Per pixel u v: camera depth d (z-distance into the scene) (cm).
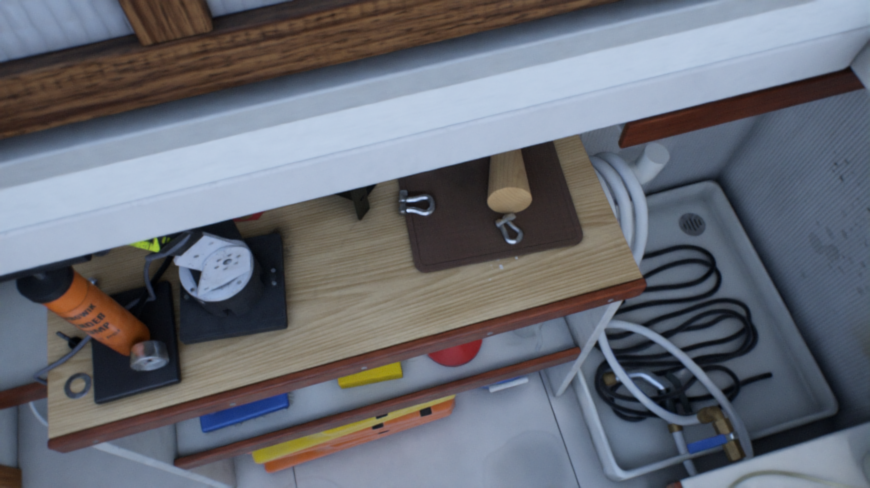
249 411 118.8
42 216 39.1
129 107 34.1
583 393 150.8
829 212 138.5
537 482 150.9
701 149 160.0
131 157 36.7
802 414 153.2
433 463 153.1
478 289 91.3
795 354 157.5
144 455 105.8
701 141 156.3
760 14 40.9
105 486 152.0
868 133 122.9
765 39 43.5
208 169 39.5
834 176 134.4
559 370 146.6
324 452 152.0
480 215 95.9
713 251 171.9
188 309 88.9
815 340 154.1
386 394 124.2
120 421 84.0
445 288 91.4
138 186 39.1
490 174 94.4
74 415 84.5
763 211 161.3
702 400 154.0
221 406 86.6
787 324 157.6
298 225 96.1
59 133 35.3
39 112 32.9
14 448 155.0
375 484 151.3
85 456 155.1
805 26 43.4
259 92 36.3
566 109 44.3
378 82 36.8
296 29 33.1
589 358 159.8
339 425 123.3
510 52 37.6
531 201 96.8
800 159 143.2
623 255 93.2
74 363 87.5
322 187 44.6
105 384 84.8
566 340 128.3
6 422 154.5
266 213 97.1
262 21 32.4
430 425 157.0
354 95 37.2
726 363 158.8
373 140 41.5
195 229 70.4
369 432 147.4
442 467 152.7
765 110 99.9
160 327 88.1
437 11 34.5
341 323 89.4
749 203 166.2
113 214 40.9
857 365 142.0
